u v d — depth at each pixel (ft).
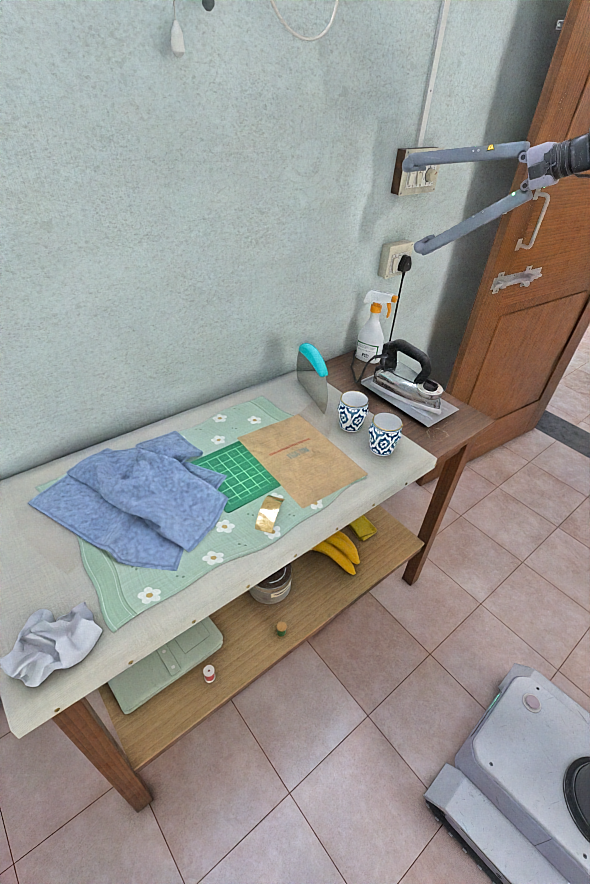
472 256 5.387
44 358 2.832
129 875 3.431
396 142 3.702
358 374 4.425
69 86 2.199
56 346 2.840
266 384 4.131
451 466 4.250
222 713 4.337
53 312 2.719
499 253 4.587
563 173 2.805
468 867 3.577
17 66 2.044
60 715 2.237
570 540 6.247
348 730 4.286
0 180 2.225
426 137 3.883
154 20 2.270
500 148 2.978
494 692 4.629
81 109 2.278
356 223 3.905
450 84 3.733
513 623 5.236
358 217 3.882
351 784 3.959
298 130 3.094
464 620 5.231
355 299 4.443
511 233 4.506
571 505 6.773
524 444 7.858
